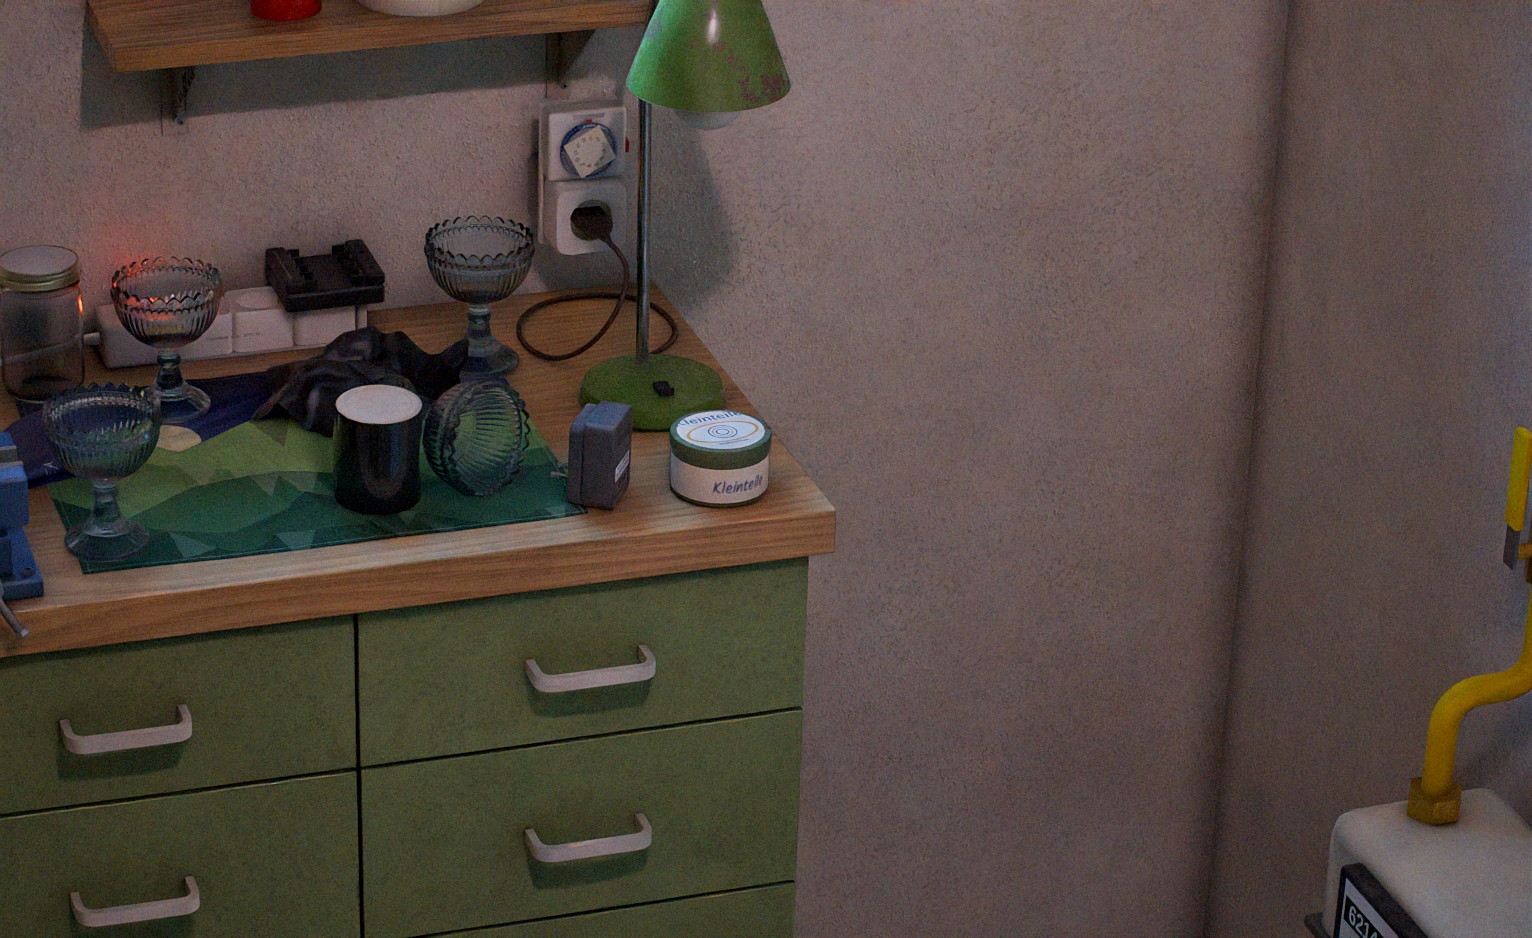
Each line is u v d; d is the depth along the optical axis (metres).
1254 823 4.085
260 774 3.216
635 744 3.323
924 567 3.926
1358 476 3.771
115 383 3.450
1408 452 3.667
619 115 3.522
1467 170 3.495
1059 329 3.863
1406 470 3.675
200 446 3.339
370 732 3.234
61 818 3.172
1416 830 3.416
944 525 3.913
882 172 3.726
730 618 3.302
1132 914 4.198
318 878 3.275
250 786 3.218
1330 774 3.900
